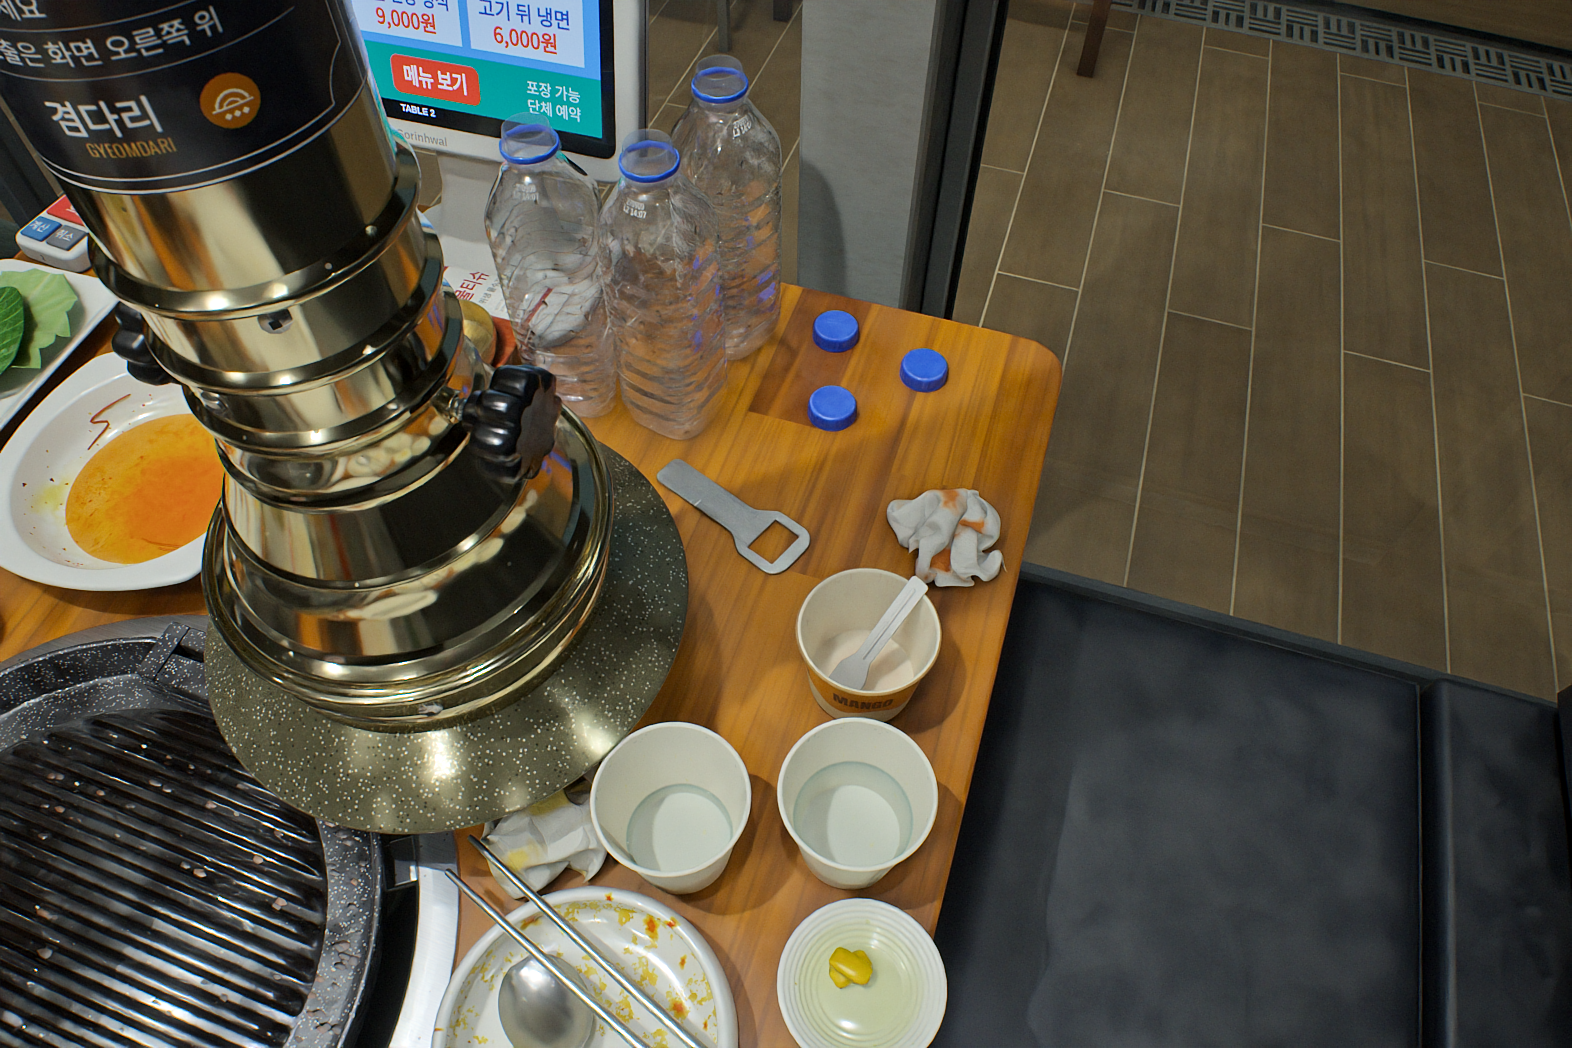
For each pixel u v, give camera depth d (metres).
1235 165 2.021
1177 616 1.347
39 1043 0.447
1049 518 1.530
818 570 0.626
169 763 0.537
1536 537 1.510
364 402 0.350
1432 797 0.846
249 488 0.380
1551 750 0.856
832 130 0.749
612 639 0.496
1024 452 0.678
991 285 1.817
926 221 0.888
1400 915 0.779
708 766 0.512
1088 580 1.386
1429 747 0.874
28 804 0.519
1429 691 0.902
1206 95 2.161
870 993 0.485
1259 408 1.654
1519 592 1.454
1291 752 0.857
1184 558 1.489
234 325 0.308
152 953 0.473
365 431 0.355
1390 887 0.791
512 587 0.432
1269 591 1.457
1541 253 1.882
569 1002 0.476
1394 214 1.940
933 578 0.610
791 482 0.664
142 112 0.249
